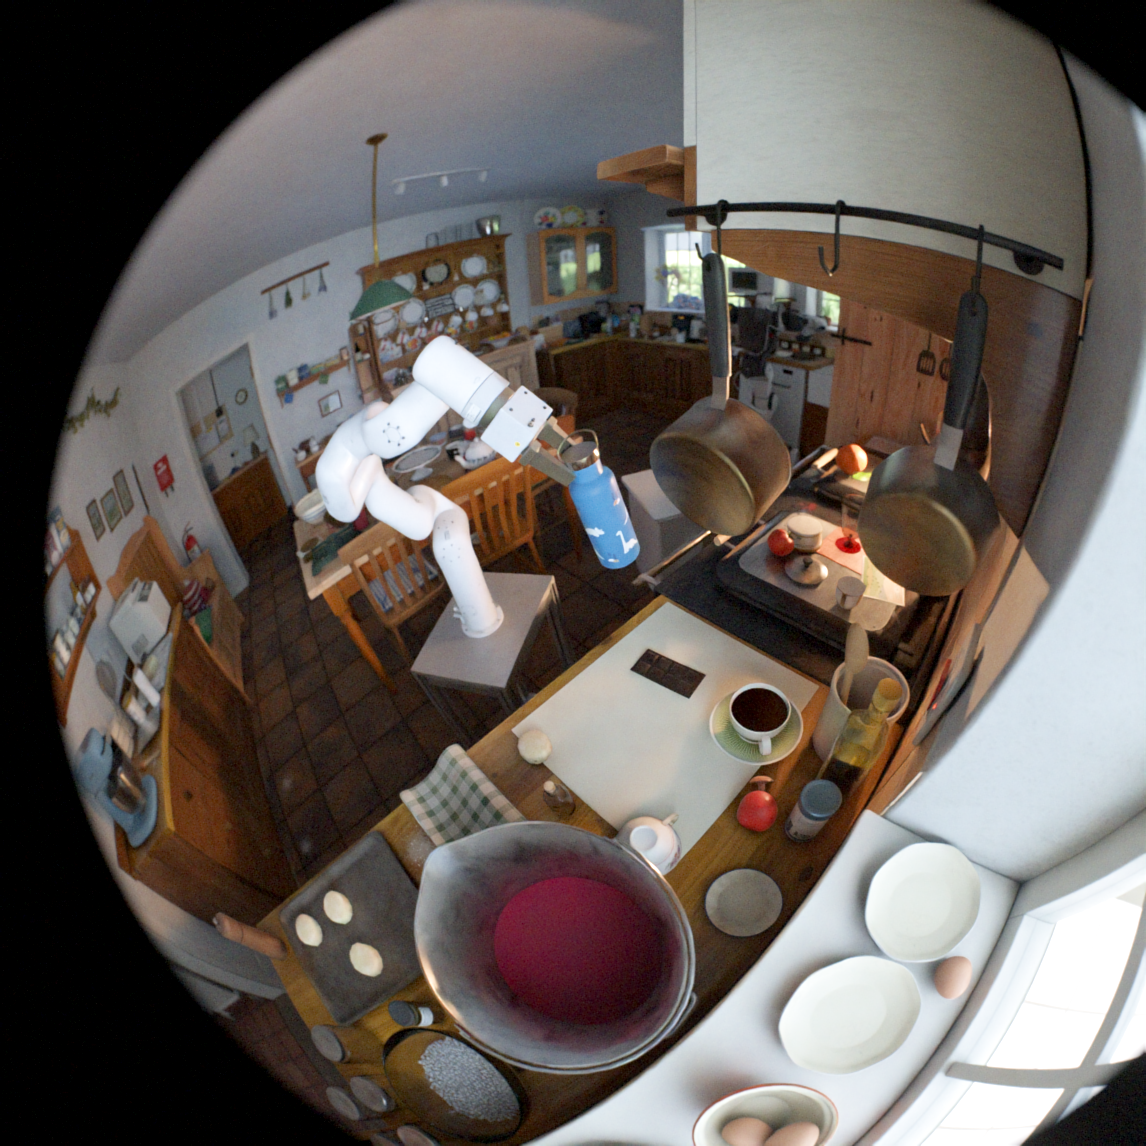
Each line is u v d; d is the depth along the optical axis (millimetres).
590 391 4228
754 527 1207
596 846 441
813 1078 196
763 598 934
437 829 543
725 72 230
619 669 840
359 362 2567
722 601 987
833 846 567
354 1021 218
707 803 633
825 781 533
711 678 824
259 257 1114
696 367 3634
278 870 819
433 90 505
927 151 205
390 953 363
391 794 1385
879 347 1608
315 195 862
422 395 487
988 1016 187
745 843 582
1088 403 209
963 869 356
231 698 1301
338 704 1690
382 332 2599
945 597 987
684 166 357
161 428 1108
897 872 376
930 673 837
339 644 1999
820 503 1311
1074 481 224
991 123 136
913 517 353
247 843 728
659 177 417
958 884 347
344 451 568
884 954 309
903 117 188
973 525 328
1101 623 190
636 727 742
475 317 3198
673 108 1204
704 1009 375
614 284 4133
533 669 1954
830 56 162
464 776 614
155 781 358
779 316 2503
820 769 616
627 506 3020
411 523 828
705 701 784
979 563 345
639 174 393
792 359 3100
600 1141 123
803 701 779
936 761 353
